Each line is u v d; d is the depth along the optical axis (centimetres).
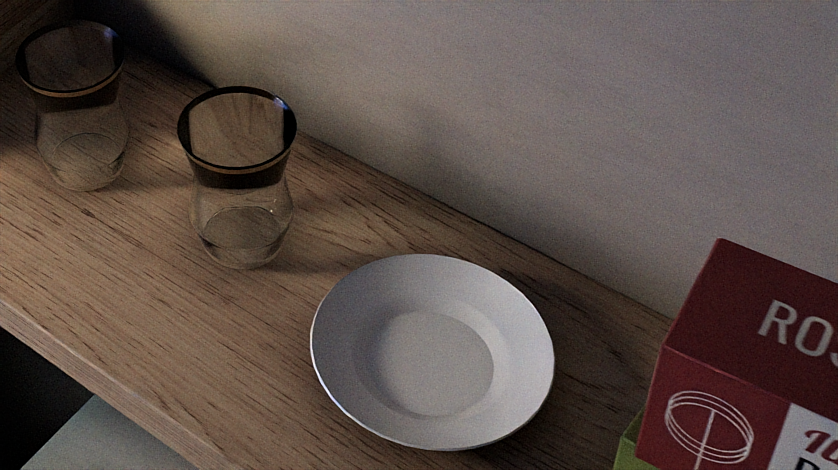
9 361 137.3
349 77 77.4
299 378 69.5
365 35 74.6
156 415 69.3
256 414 68.2
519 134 70.5
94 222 79.2
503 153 72.0
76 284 75.8
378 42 74.2
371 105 77.4
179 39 86.9
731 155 61.8
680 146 63.6
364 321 70.8
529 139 70.1
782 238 62.3
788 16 56.1
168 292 74.7
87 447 116.7
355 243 75.9
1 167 83.5
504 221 74.8
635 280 70.3
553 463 64.4
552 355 66.9
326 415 67.7
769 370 50.3
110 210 79.8
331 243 76.1
